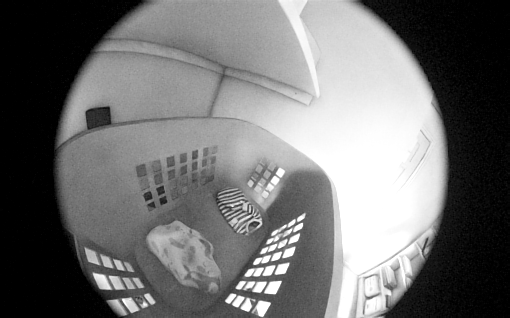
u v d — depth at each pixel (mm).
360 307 590
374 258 980
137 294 74
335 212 164
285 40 112
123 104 280
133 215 183
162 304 102
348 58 251
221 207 355
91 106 171
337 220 148
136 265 137
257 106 511
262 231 355
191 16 86
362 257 1101
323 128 390
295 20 70
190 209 318
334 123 362
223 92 591
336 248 104
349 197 388
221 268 225
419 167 548
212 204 365
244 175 452
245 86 512
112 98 230
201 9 70
